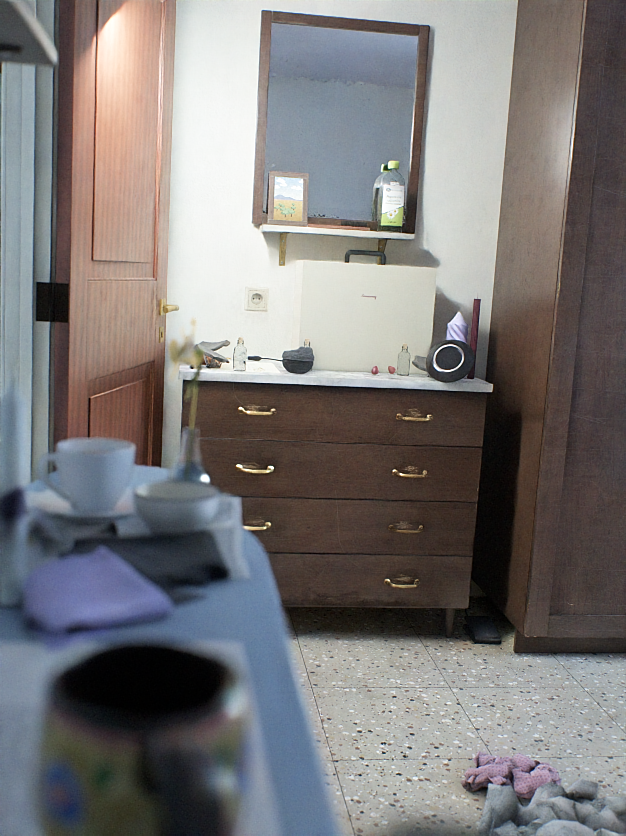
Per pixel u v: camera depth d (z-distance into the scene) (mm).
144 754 366
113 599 750
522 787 2120
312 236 3250
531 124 3037
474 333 3007
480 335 3383
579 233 2752
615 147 2732
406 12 3169
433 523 2984
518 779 2131
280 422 2868
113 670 455
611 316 2814
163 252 2910
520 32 3170
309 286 2993
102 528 995
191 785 343
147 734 378
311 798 510
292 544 2936
